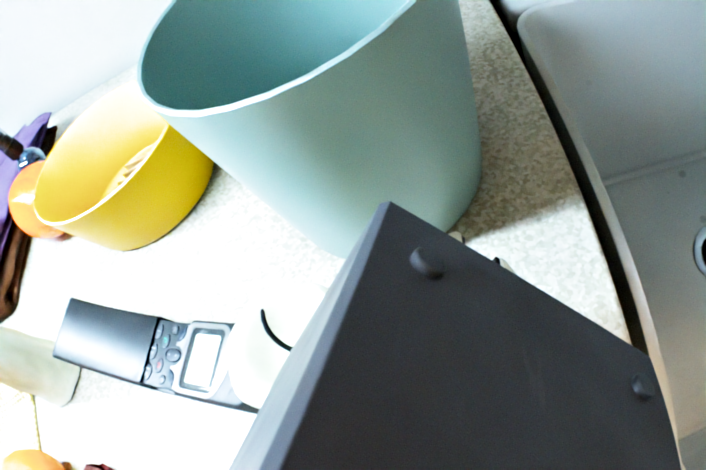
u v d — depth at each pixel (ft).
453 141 0.687
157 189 1.043
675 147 1.790
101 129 1.295
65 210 1.223
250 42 0.865
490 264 0.283
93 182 1.341
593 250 0.748
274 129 0.521
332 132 0.539
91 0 1.480
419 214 0.762
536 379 0.209
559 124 1.132
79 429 0.993
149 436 0.910
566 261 0.760
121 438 0.934
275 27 0.876
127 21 1.598
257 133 0.527
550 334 0.250
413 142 0.616
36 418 1.070
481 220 0.861
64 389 1.030
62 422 1.025
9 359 0.898
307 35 0.915
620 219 1.874
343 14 0.884
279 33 0.889
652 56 1.383
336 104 0.504
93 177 1.338
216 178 1.203
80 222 1.004
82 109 1.791
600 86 1.518
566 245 0.773
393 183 0.664
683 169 1.834
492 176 0.895
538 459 0.166
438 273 0.236
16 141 1.313
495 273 0.277
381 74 0.498
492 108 0.971
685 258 1.667
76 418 1.013
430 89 0.569
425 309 0.214
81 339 0.958
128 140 1.353
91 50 1.682
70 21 1.538
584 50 1.388
